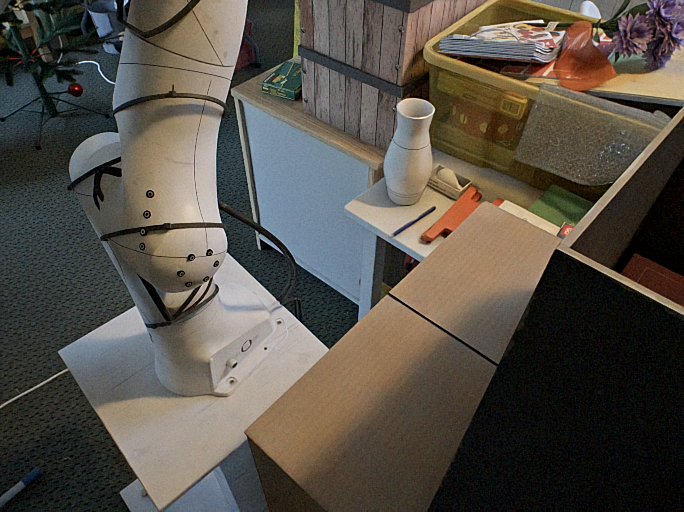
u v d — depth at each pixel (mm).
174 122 507
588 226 183
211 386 790
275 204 1760
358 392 529
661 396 171
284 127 1475
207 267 547
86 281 1897
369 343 570
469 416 513
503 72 1104
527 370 207
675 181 549
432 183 1162
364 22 1138
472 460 263
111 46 3095
